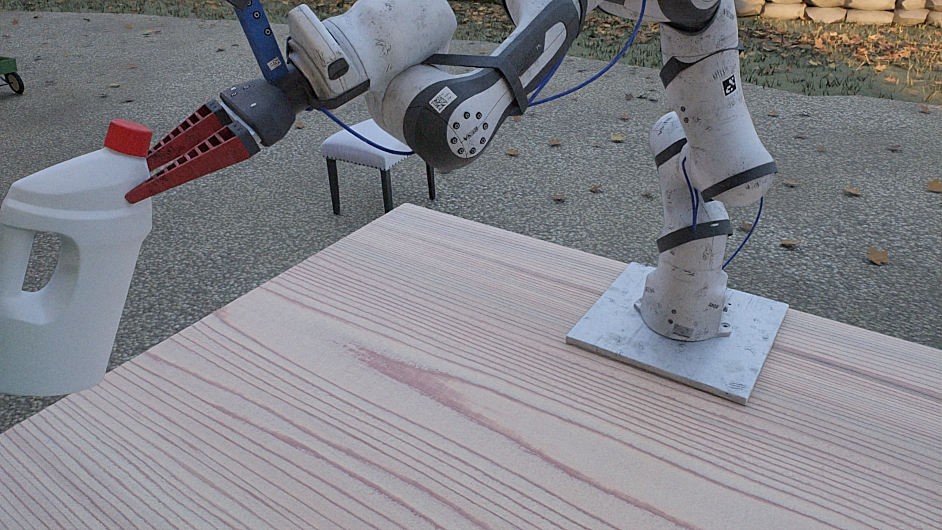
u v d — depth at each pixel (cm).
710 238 111.9
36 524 90.5
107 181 61.5
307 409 109.4
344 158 356.0
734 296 131.6
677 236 113.5
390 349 123.1
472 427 104.8
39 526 90.2
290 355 122.2
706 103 99.4
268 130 64.4
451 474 96.5
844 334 123.9
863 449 98.9
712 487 93.3
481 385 113.6
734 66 97.9
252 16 64.1
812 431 102.3
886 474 94.6
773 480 94.2
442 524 89.0
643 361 115.8
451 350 122.4
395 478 96.1
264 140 64.6
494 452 100.1
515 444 101.4
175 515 91.3
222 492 94.6
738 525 87.7
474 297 138.1
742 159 98.7
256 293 141.5
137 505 92.9
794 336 123.7
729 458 98.0
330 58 63.2
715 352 117.5
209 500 93.4
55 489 95.8
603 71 80.3
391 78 74.7
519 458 98.9
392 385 114.2
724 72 97.3
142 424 107.2
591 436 102.5
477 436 103.1
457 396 111.3
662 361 115.6
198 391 114.0
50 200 59.6
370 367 118.6
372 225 168.9
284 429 105.4
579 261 150.3
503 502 91.9
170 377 117.5
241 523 89.9
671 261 116.7
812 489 92.6
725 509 90.0
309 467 98.3
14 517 91.6
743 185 99.4
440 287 141.9
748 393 107.9
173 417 108.4
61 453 102.0
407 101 71.6
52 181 59.9
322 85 68.7
